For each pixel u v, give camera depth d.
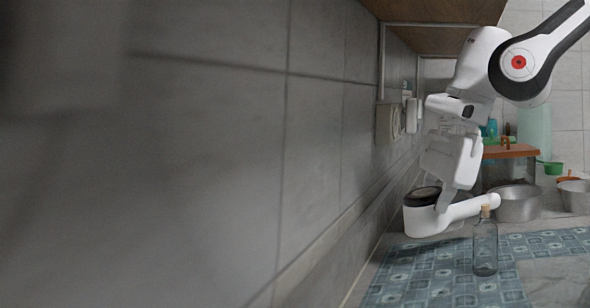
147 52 0.237
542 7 1.962
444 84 1.830
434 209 0.621
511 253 0.690
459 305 0.518
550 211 0.937
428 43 1.191
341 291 0.528
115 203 0.230
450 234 0.794
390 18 0.815
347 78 0.617
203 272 0.292
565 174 1.369
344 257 0.539
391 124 0.823
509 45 0.602
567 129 1.933
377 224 0.750
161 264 0.260
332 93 0.547
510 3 1.929
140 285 0.252
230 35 0.307
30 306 0.216
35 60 0.190
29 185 0.203
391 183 0.947
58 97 0.194
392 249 0.718
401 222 0.877
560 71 1.952
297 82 0.431
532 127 1.550
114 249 0.235
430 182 0.708
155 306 0.264
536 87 0.593
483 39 0.692
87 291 0.230
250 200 0.338
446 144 0.668
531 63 0.589
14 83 0.189
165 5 0.248
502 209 0.859
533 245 0.725
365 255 0.657
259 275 0.359
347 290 0.555
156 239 0.253
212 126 0.287
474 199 0.700
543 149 1.544
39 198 0.206
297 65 0.431
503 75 0.585
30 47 0.191
